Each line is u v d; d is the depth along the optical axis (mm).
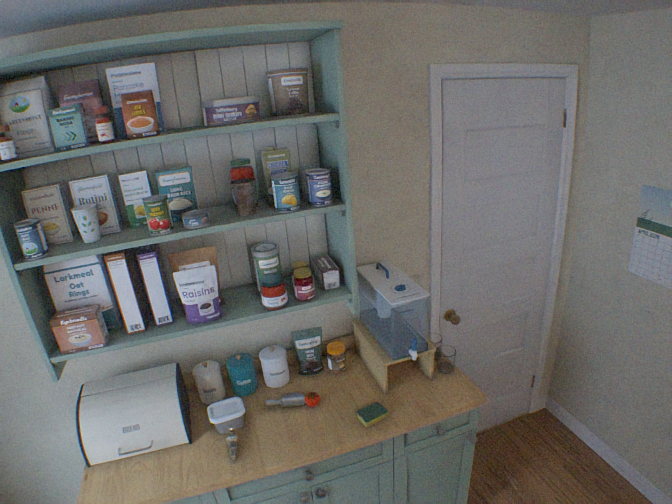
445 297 1991
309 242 1651
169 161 1381
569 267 2217
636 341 1859
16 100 1029
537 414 2535
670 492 1715
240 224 1270
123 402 1370
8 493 1594
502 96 1723
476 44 1601
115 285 1254
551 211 2034
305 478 1364
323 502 1475
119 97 1150
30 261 1098
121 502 1161
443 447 1583
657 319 1729
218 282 1449
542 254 2113
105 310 1322
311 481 1414
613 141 1793
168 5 1139
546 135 1869
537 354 2380
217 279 1443
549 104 1815
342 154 1298
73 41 1164
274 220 1300
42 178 1259
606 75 1739
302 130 1493
